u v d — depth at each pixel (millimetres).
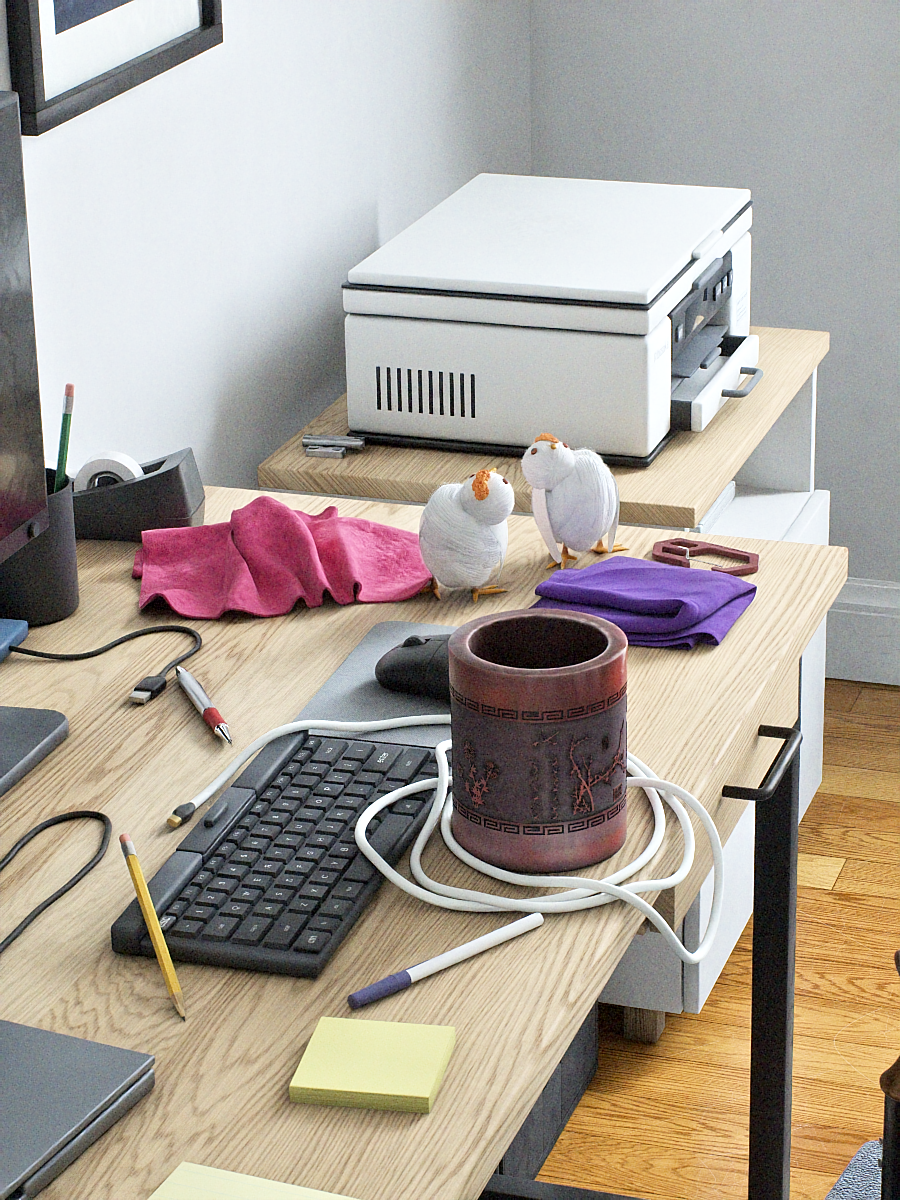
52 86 2583
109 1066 1638
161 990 1758
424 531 2290
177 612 2286
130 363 2815
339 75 3250
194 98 2893
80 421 2725
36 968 1786
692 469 3006
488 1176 1612
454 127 3628
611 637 1891
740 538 2425
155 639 2253
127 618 2293
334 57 3230
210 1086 1658
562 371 2994
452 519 2274
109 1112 1612
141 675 2191
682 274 3052
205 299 2967
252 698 2148
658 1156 2961
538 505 2357
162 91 2822
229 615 2295
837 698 3980
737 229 3259
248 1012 1732
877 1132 2994
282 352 3174
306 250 3209
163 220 2853
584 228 3168
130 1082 1627
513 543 2425
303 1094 1637
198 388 2972
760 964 2505
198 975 1774
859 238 3829
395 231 3467
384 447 3088
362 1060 1660
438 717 2087
